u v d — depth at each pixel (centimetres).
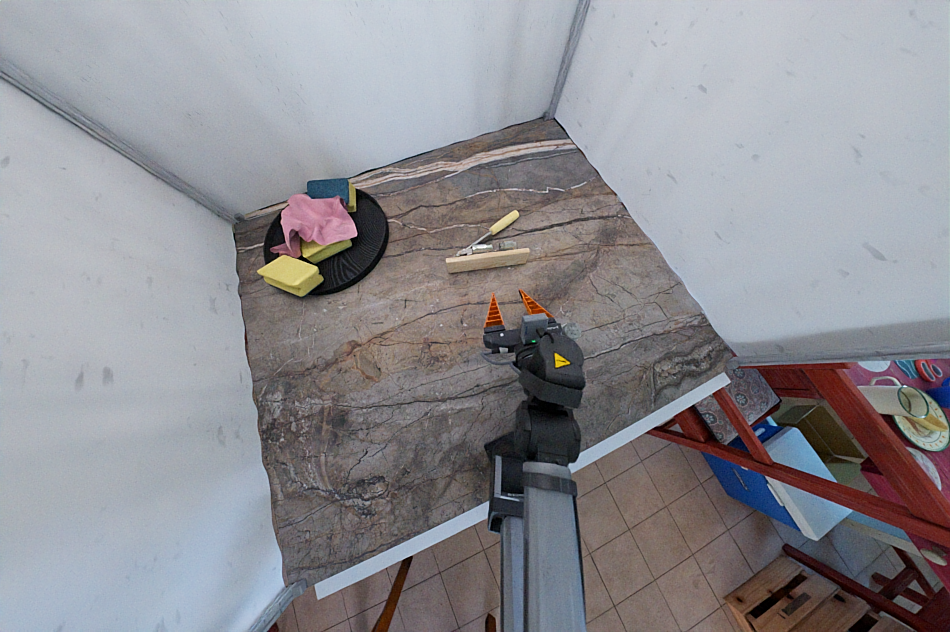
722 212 46.8
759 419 85.5
